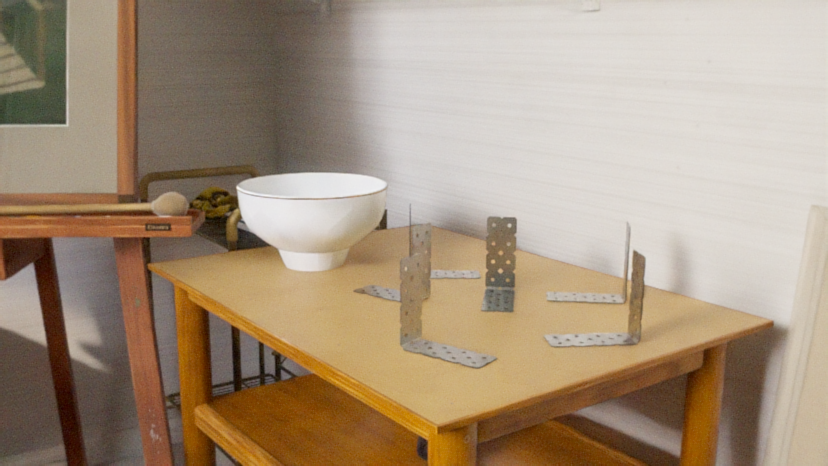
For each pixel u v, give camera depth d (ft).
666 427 4.291
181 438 7.115
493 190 5.121
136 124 4.363
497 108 5.007
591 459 3.900
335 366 3.050
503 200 5.061
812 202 3.538
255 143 7.105
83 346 6.590
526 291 3.961
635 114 4.216
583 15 4.404
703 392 3.462
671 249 4.141
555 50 4.588
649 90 4.132
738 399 3.936
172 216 4.044
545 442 4.065
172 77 6.616
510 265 3.945
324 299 3.824
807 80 3.492
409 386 2.879
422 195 5.688
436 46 5.386
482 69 5.070
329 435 4.126
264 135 7.138
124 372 6.812
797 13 3.490
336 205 4.015
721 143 3.851
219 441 4.209
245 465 3.996
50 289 5.502
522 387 2.875
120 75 4.319
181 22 6.579
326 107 6.523
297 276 4.186
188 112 6.737
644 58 4.132
